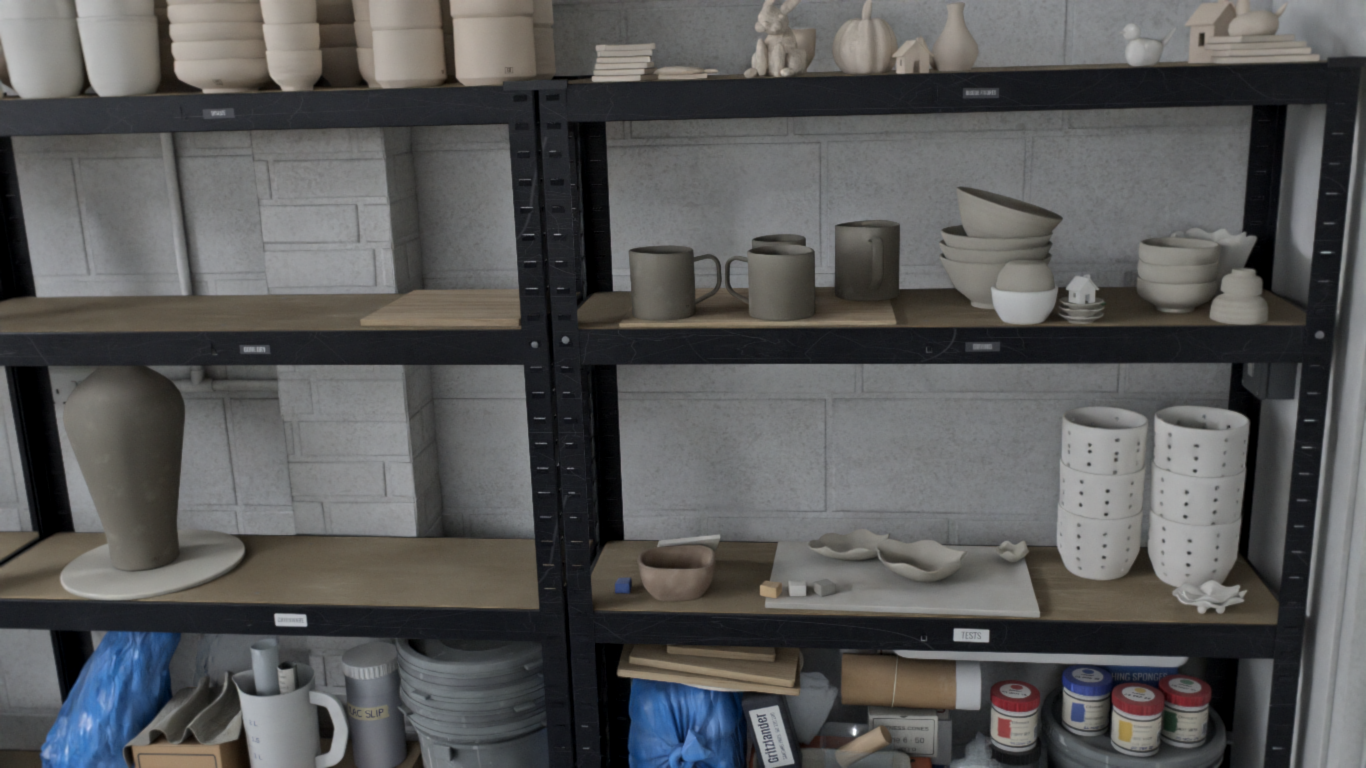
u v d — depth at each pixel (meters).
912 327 1.768
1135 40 1.686
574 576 1.919
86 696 2.189
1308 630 1.857
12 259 2.214
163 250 2.347
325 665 2.365
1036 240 1.812
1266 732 2.051
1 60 1.932
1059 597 1.931
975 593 1.932
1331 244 1.673
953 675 2.049
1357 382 1.683
